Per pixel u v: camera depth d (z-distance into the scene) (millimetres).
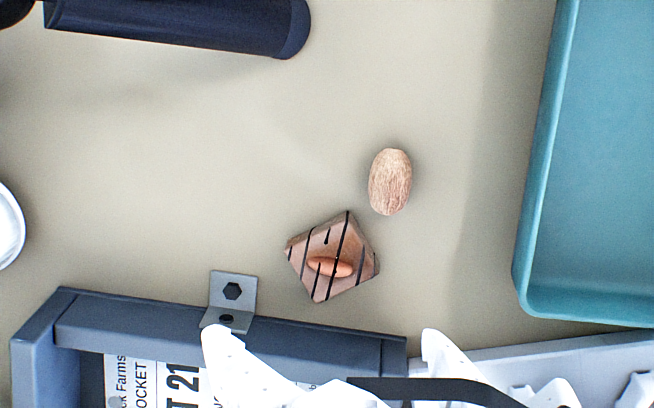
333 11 295
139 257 342
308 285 327
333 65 303
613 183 309
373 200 308
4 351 367
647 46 287
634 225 315
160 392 364
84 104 317
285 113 312
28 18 305
